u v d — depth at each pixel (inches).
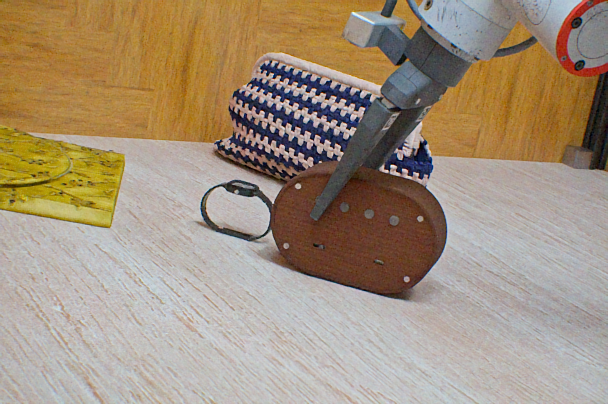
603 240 70.87
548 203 76.08
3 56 66.98
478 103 82.17
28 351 43.83
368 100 65.94
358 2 76.00
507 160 84.45
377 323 52.57
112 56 69.77
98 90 69.93
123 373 43.66
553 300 59.64
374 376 47.51
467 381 48.78
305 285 55.09
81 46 68.80
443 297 57.08
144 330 47.36
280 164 68.05
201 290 52.20
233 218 61.78
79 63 69.01
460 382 48.56
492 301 57.86
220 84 73.26
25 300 47.81
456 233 66.67
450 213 69.98
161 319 48.62
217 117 73.76
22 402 40.35
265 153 68.30
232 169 69.73
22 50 67.36
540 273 63.09
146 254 54.86
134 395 42.29
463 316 55.31
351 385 46.37
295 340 49.24
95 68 69.51
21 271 50.37
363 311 53.54
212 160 70.63
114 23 69.30
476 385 48.59
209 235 58.77
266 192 66.92
